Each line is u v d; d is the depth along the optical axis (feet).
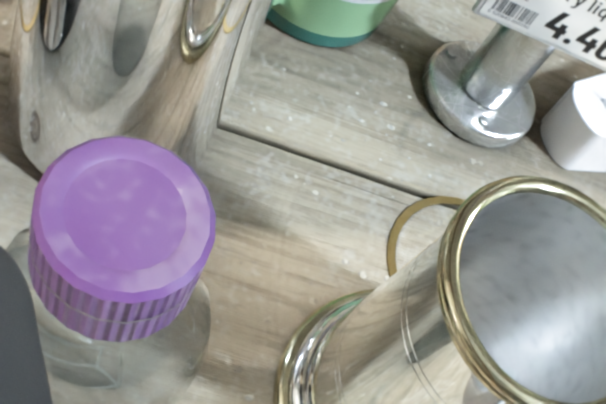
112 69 0.894
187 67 0.913
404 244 1.307
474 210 0.828
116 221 0.558
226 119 1.318
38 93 0.985
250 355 1.136
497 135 1.435
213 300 1.160
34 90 0.988
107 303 0.537
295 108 1.372
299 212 1.275
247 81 1.368
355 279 1.248
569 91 1.458
